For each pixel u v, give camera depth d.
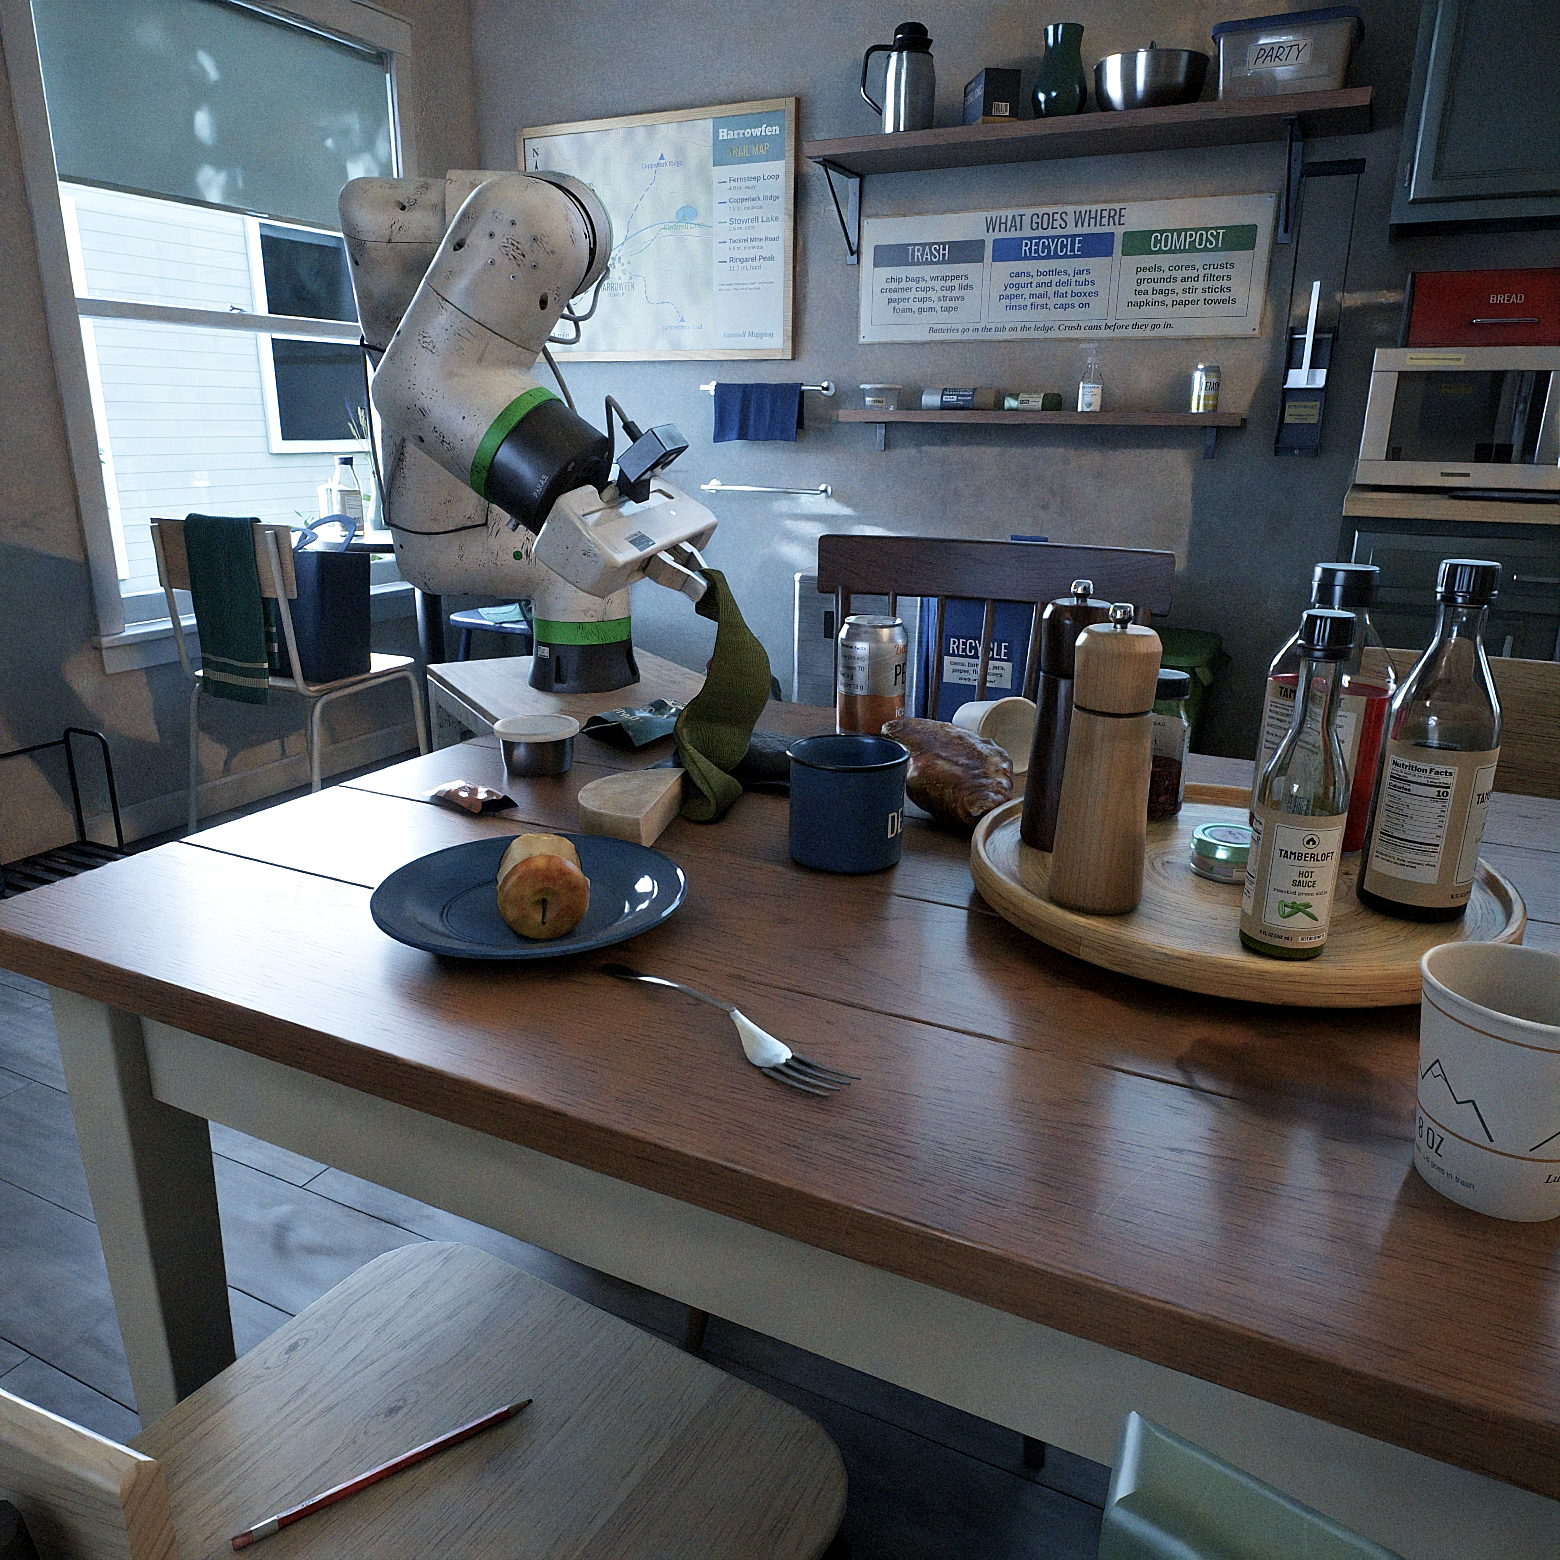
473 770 1.045
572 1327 0.799
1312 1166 0.502
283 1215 1.587
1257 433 2.927
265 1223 1.571
